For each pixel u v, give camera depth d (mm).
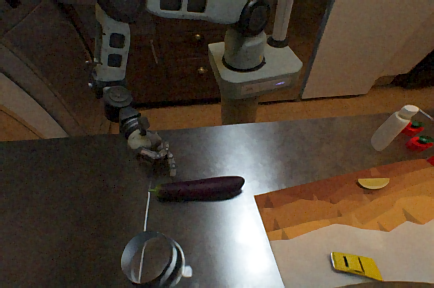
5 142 668
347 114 1896
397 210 510
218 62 847
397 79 2065
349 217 501
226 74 801
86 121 1438
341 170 579
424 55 1844
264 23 715
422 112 695
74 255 475
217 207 528
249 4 646
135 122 555
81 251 478
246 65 792
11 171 608
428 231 488
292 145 632
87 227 508
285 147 629
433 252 468
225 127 681
